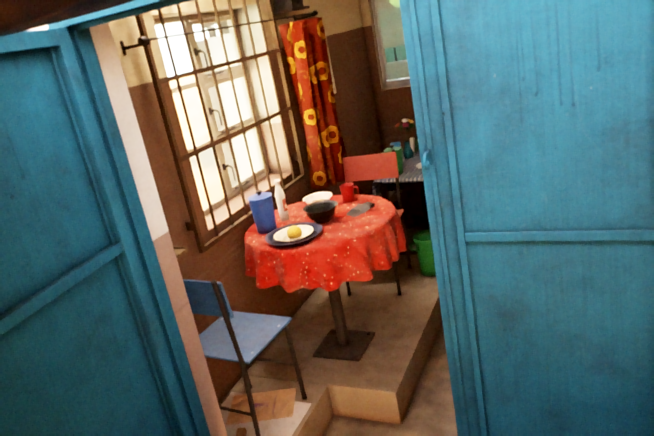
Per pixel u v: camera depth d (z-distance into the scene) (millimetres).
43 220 1351
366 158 3754
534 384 1237
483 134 1092
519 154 1076
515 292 1180
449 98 1095
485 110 1074
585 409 1207
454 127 1111
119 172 1604
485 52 1038
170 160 2622
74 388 1403
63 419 1363
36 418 1291
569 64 986
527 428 1284
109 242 1557
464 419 1345
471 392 1314
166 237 1846
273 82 3405
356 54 4776
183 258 2680
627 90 963
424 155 1110
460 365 1297
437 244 1216
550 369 1208
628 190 1018
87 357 1450
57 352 1361
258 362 3175
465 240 1181
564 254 1108
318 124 3661
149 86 2515
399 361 2922
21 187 1299
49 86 1398
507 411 1291
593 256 1086
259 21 3094
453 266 1219
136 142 1740
